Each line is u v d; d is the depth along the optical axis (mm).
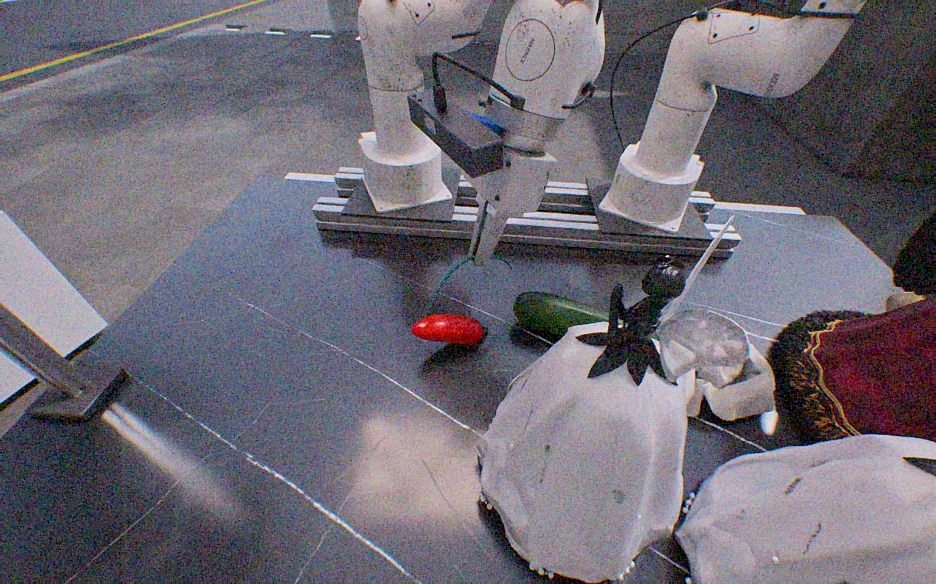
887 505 220
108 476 368
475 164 301
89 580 312
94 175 2266
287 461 385
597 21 349
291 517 350
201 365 461
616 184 647
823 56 430
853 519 230
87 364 455
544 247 657
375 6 480
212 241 630
